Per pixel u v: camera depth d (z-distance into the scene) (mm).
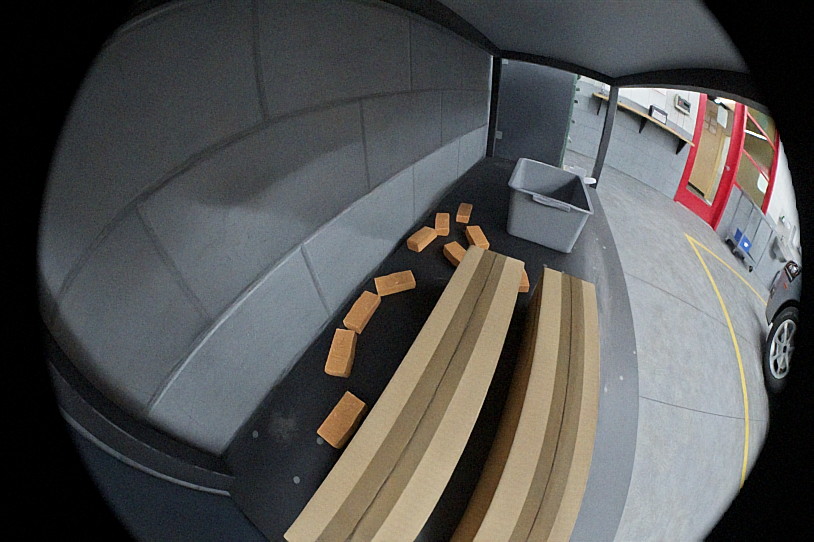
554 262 617
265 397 372
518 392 298
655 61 218
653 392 466
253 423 314
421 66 496
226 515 185
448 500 248
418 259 632
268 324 355
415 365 298
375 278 548
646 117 1512
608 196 1555
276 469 261
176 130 132
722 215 1231
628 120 1846
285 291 376
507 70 1067
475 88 897
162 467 98
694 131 1133
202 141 170
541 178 818
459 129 877
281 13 160
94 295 68
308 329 457
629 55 293
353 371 410
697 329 577
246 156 236
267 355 364
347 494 178
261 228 298
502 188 965
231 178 227
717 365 398
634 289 809
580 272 585
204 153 179
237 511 227
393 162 555
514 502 165
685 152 1412
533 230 654
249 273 298
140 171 107
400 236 715
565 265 607
